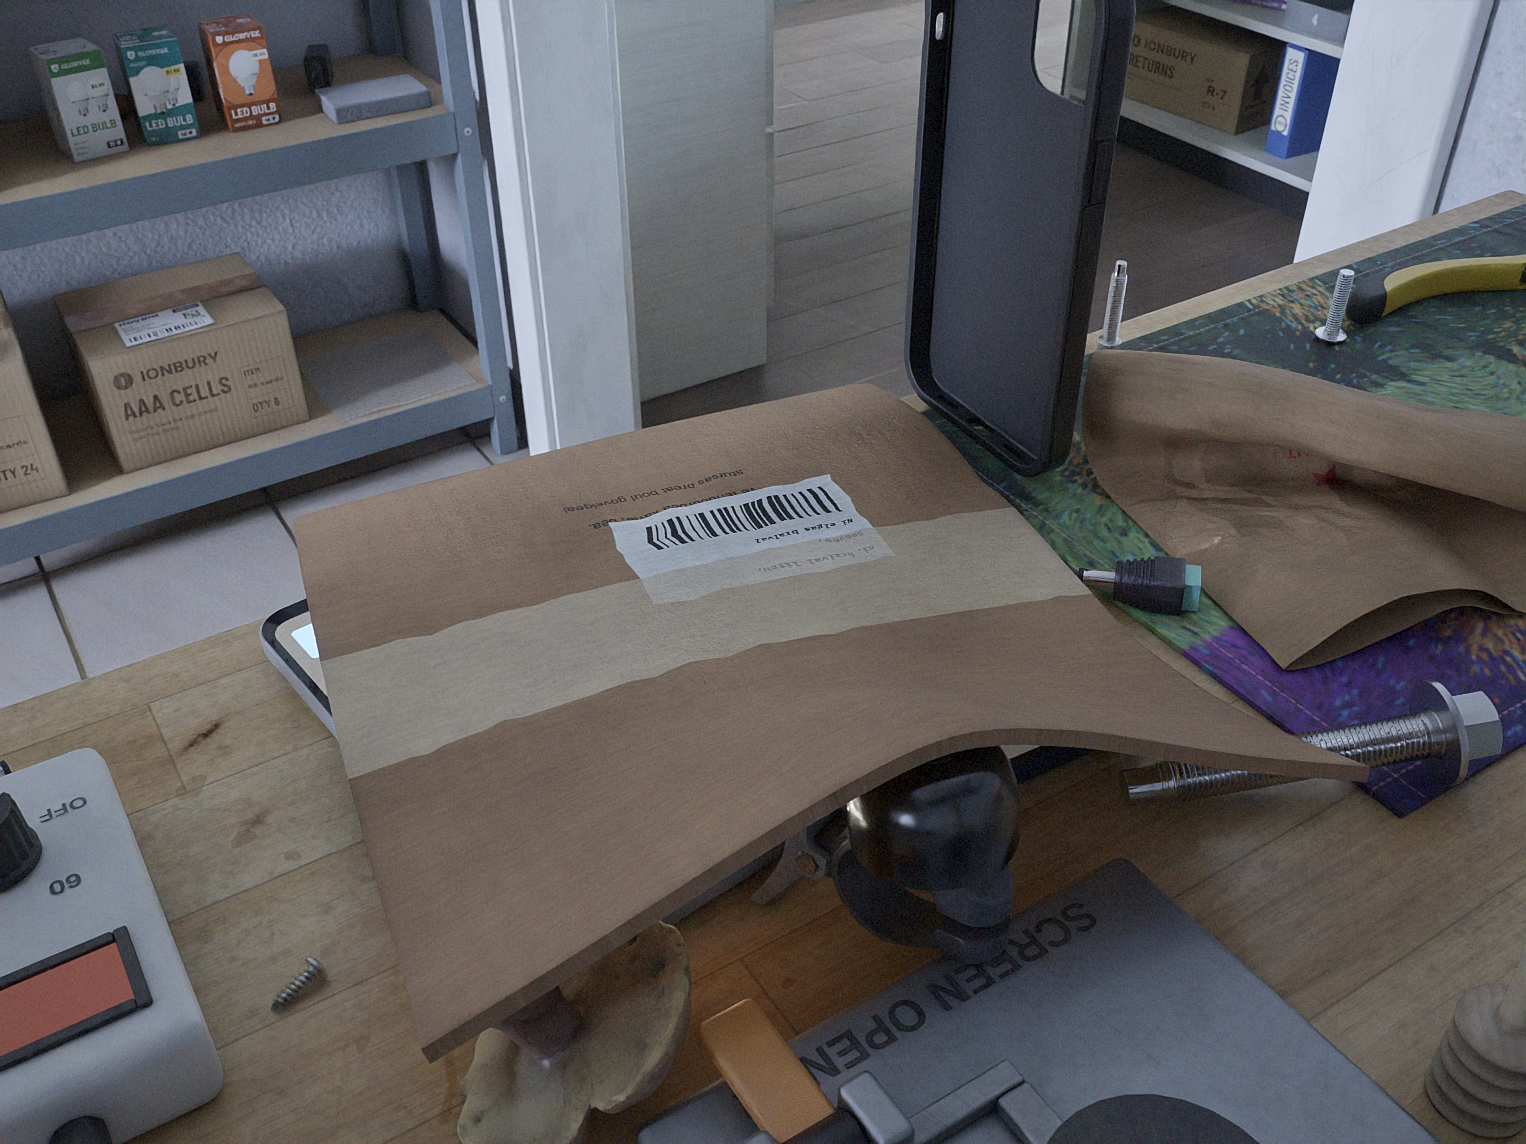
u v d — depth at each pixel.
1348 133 0.760
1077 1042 0.291
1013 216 0.461
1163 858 0.354
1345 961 0.329
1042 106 0.432
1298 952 0.331
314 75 1.819
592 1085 0.278
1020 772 0.368
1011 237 0.465
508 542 0.439
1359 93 0.747
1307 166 2.719
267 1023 0.318
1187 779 0.361
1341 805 0.368
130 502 1.831
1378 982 0.324
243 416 1.903
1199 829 0.361
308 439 1.922
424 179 2.141
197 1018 0.291
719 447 0.490
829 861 0.319
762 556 0.429
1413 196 0.740
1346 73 0.750
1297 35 2.592
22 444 1.755
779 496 0.458
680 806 0.301
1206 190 2.889
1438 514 0.465
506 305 2.017
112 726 0.395
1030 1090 0.278
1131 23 0.391
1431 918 0.338
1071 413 0.464
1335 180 0.777
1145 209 2.813
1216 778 0.361
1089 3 3.007
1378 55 0.731
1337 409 0.443
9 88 1.792
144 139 1.719
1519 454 0.431
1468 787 0.372
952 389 0.523
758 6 1.985
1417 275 0.580
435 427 2.020
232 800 0.372
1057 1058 0.288
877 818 0.287
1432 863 0.352
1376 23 0.726
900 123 3.205
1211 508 0.461
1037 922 0.316
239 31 1.694
